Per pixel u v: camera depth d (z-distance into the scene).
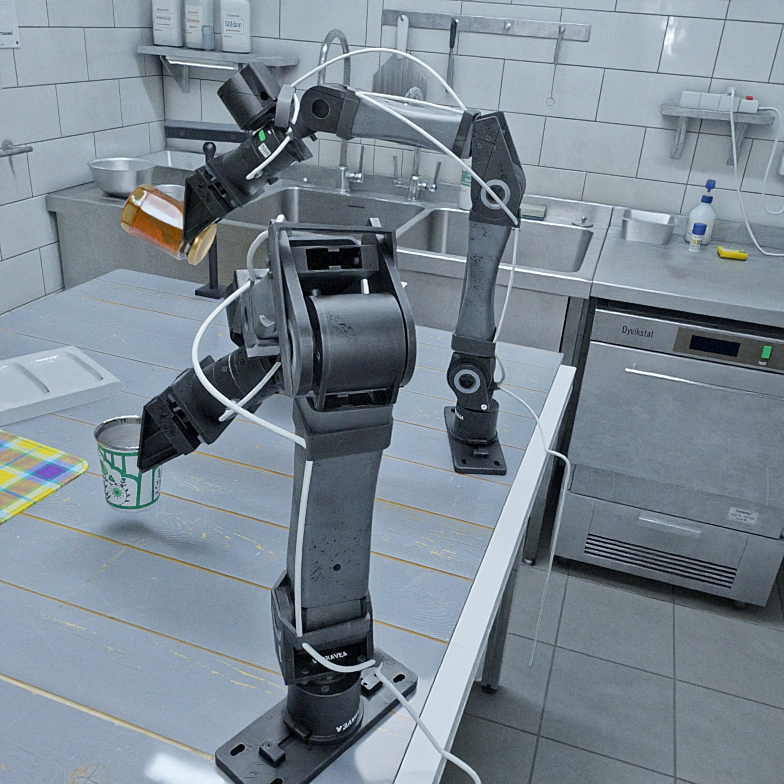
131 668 0.741
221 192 1.063
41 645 0.759
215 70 2.665
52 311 1.535
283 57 2.494
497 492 1.060
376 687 0.725
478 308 1.064
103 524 0.937
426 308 2.075
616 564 2.221
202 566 0.880
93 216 2.280
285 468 1.078
